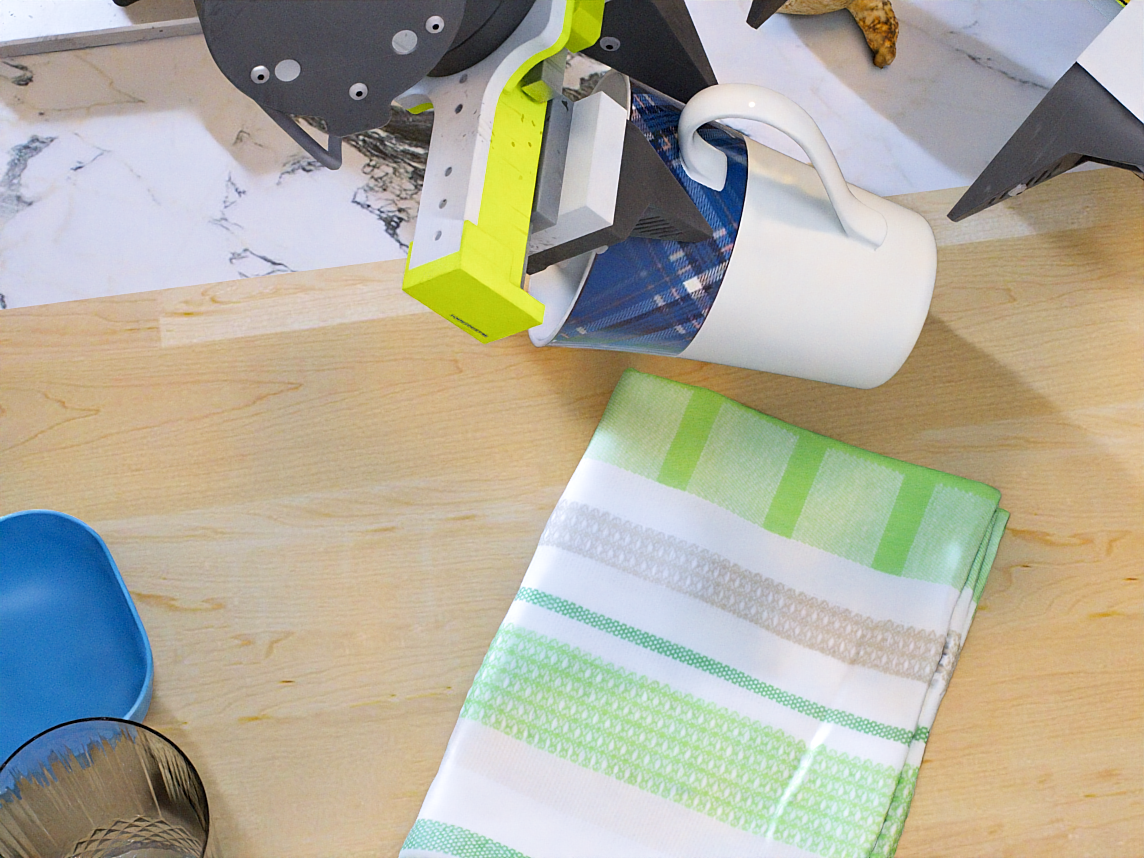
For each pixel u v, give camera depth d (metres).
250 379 1.033
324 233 1.064
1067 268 1.052
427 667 0.979
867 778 0.936
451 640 0.984
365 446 1.020
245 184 1.074
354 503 1.009
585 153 0.687
